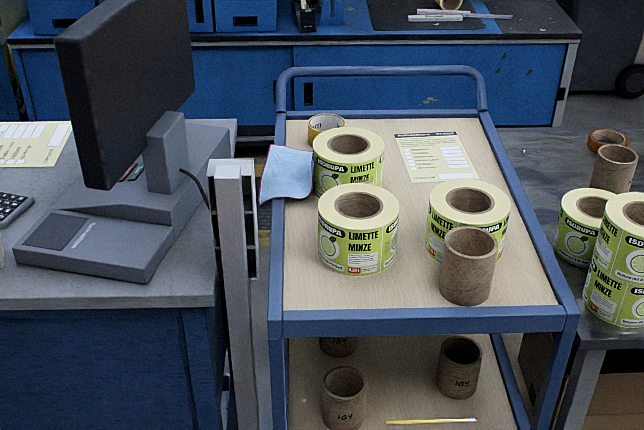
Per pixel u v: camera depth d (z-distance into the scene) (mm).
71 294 1271
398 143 1682
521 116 3314
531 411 1967
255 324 2565
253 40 3043
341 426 1470
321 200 1309
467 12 3216
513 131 1962
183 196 1401
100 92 1146
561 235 1505
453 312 1207
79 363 1422
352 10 3280
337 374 1497
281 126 1723
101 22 1129
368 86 3203
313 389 1578
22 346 1390
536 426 1373
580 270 1487
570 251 1494
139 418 1521
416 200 1495
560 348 1251
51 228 1359
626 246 1263
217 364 1909
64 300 1270
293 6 3135
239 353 1372
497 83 3215
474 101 3263
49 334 1374
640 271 1274
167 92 1396
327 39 3051
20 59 3096
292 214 1453
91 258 1289
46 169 1606
